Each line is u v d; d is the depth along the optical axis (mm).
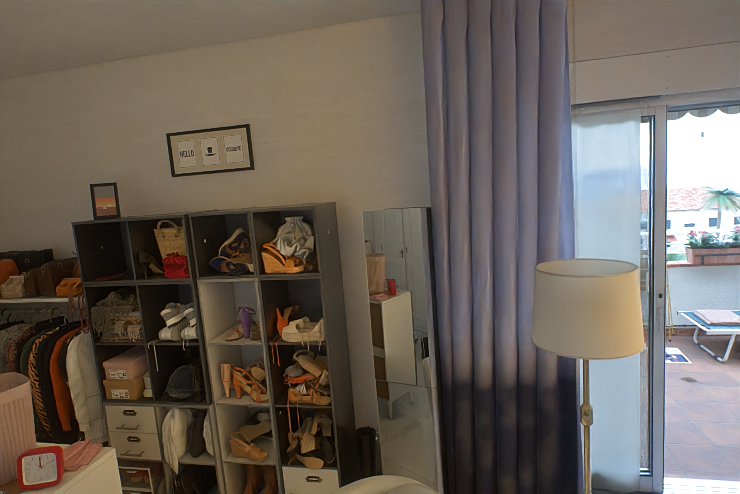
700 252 4598
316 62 2580
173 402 2605
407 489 1674
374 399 2815
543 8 1949
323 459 2561
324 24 2510
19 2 1958
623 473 2591
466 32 2115
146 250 2624
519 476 2275
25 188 3132
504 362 2177
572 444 2240
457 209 2118
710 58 2177
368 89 2541
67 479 1489
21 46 2478
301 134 2661
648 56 2230
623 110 2350
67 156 3022
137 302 2634
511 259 2099
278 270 2409
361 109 2566
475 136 2059
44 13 2086
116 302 2626
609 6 2235
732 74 2168
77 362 2735
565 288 1467
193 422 2694
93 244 2690
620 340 1433
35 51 2573
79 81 2920
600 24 2255
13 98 3044
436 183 2130
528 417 2206
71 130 2986
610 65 2271
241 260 2496
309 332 2410
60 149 3026
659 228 2396
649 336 2528
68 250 3134
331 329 2437
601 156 2348
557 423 2193
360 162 2612
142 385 2729
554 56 1941
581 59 2296
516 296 2149
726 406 3462
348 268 2723
